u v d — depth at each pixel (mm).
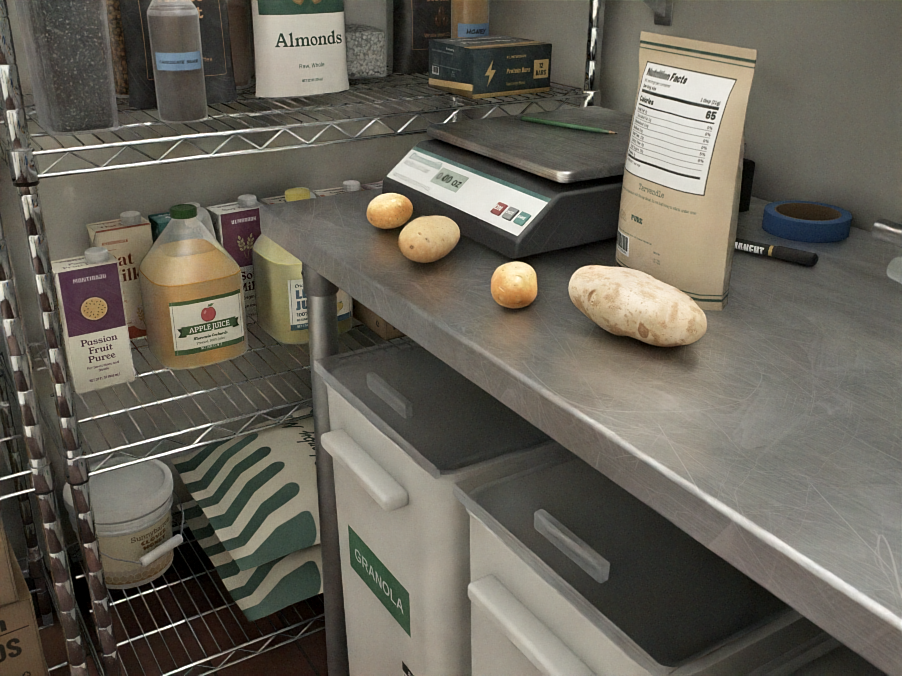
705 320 828
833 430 720
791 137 1274
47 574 1719
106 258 1417
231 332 1546
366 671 1370
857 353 849
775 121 1290
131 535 1631
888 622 530
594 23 1496
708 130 885
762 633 804
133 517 1611
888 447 698
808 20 1214
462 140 1221
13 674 1443
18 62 1488
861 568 567
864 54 1158
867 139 1178
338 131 1821
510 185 1122
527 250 1063
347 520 1294
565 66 1643
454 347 889
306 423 1795
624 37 1505
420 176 1246
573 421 749
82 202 1614
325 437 1212
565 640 868
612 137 1233
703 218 907
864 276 1034
